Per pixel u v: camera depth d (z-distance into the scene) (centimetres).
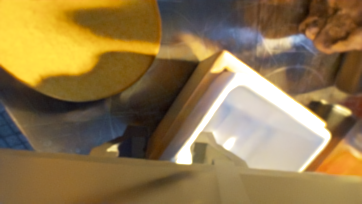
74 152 14.2
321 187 7.7
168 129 11.1
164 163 8.3
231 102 13.3
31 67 9.8
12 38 9.0
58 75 10.3
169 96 14.4
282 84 17.2
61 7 9.0
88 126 13.5
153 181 7.2
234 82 9.5
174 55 13.0
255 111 13.4
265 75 16.1
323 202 7.0
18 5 8.5
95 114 13.3
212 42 13.4
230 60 10.2
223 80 9.6
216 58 10.0
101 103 13.1
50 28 9.2
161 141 11.4
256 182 7.6
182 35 12.6
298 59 16.4
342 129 21.3
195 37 12.9
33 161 7.6
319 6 13.5
